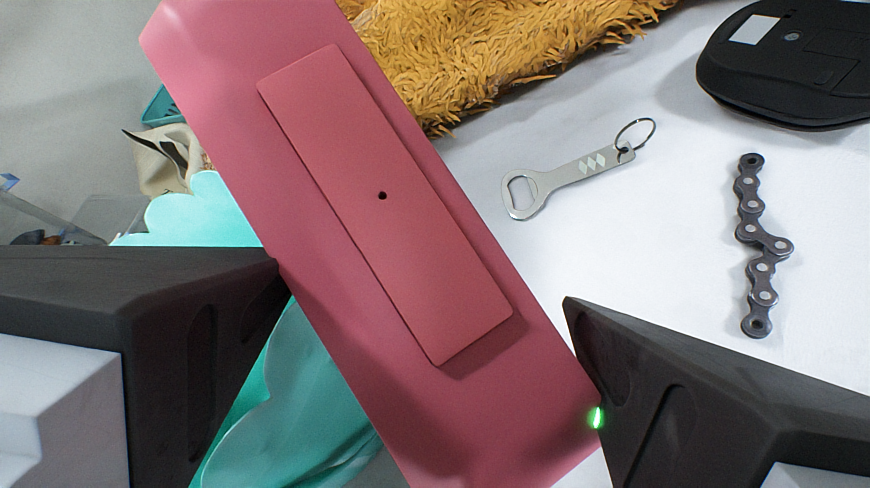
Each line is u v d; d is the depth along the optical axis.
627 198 0.244
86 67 1.532
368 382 0.071
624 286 0.222
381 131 0.075
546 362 0.072
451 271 0.072
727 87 0.221
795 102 0.201
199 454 0.056
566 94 0.302
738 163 0.223
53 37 1.446
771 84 0.203
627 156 0.251
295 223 0.073
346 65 0.077
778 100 0.206
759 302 0.183
